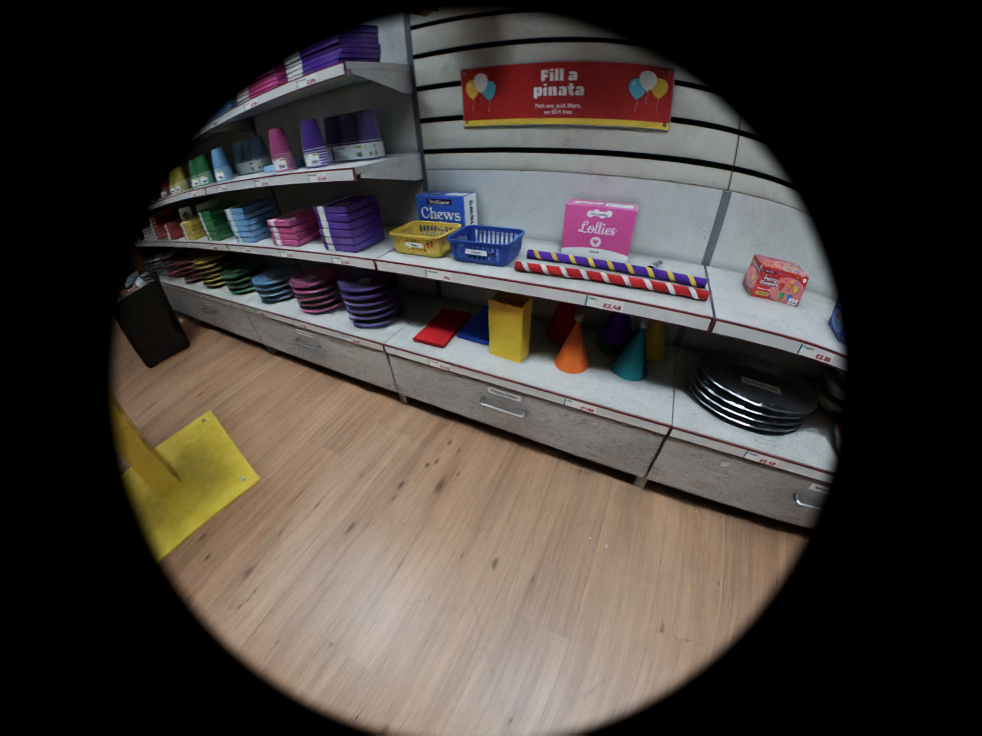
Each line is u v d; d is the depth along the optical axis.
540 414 1.048
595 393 0.947
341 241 1.105
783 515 0.823
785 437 0.772
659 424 0.850
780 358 0.946
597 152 0.875
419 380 1.245
